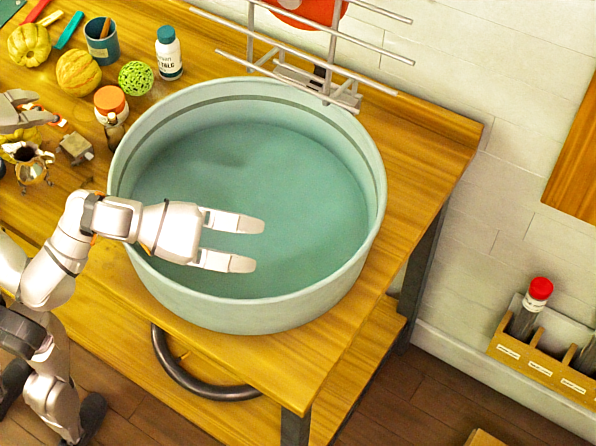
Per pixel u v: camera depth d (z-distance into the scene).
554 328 1.891
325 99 1.432
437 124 1.661
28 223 1.741
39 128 1.875
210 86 1.668
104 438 2.356
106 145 1.815
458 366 2.269
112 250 1.670
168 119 1.692
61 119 1.851
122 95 1.814
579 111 1.437
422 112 1.665
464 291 2.041
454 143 1.662
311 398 1.440
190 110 1.702
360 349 2.142
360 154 1.570
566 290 1.805
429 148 1.666
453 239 1.929
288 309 1.425
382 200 1.448
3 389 2.414
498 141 1.630
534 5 1.372
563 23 1.361
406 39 1.599
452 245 1.946
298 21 1.383
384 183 1.465
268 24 1.821
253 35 1.447
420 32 1.565
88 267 1.658
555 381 1.907
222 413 2.116
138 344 2.259
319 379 1.454
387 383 2.298
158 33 1.798
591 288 1.751
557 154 1.559
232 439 2.076
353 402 2.073
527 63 1.461
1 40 2.049
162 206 1.271
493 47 1.483
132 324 2.294
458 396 2.246
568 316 1.859
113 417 2.385
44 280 1.332
